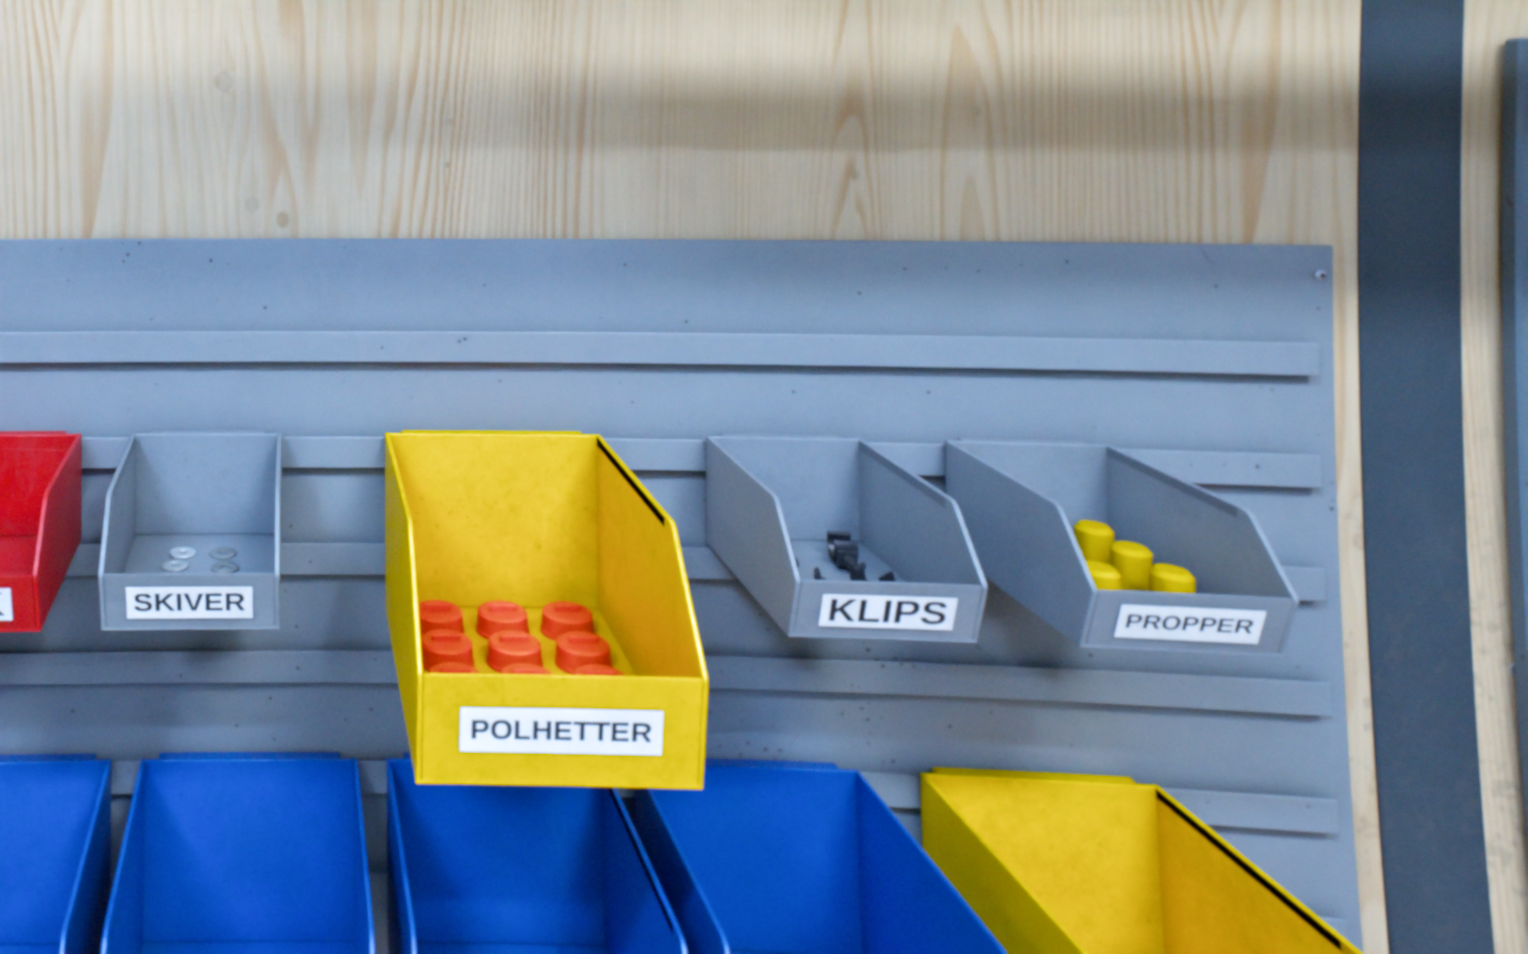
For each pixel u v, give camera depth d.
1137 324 0.893
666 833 0.815
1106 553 0.839
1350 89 0.897
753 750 0.898
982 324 0.893
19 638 0.897
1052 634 0.897
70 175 0.898
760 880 0.886
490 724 0.669
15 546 0.865
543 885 0.886
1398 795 0.903
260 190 0.899
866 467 0.870
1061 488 0.881
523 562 0.883
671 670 0.717
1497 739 0.904
